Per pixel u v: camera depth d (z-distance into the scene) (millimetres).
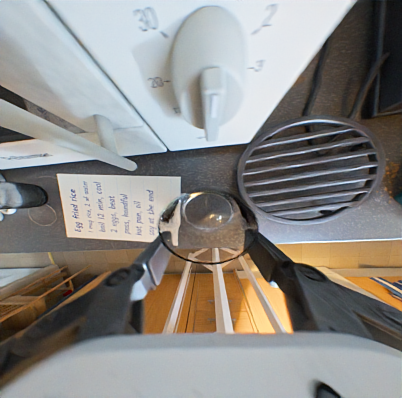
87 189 162
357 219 145
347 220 146
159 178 152
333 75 121
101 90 56
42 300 900
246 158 125
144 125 86
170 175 151
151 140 105
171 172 150
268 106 74
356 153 117
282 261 51
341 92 123
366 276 976
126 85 54
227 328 293
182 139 107
